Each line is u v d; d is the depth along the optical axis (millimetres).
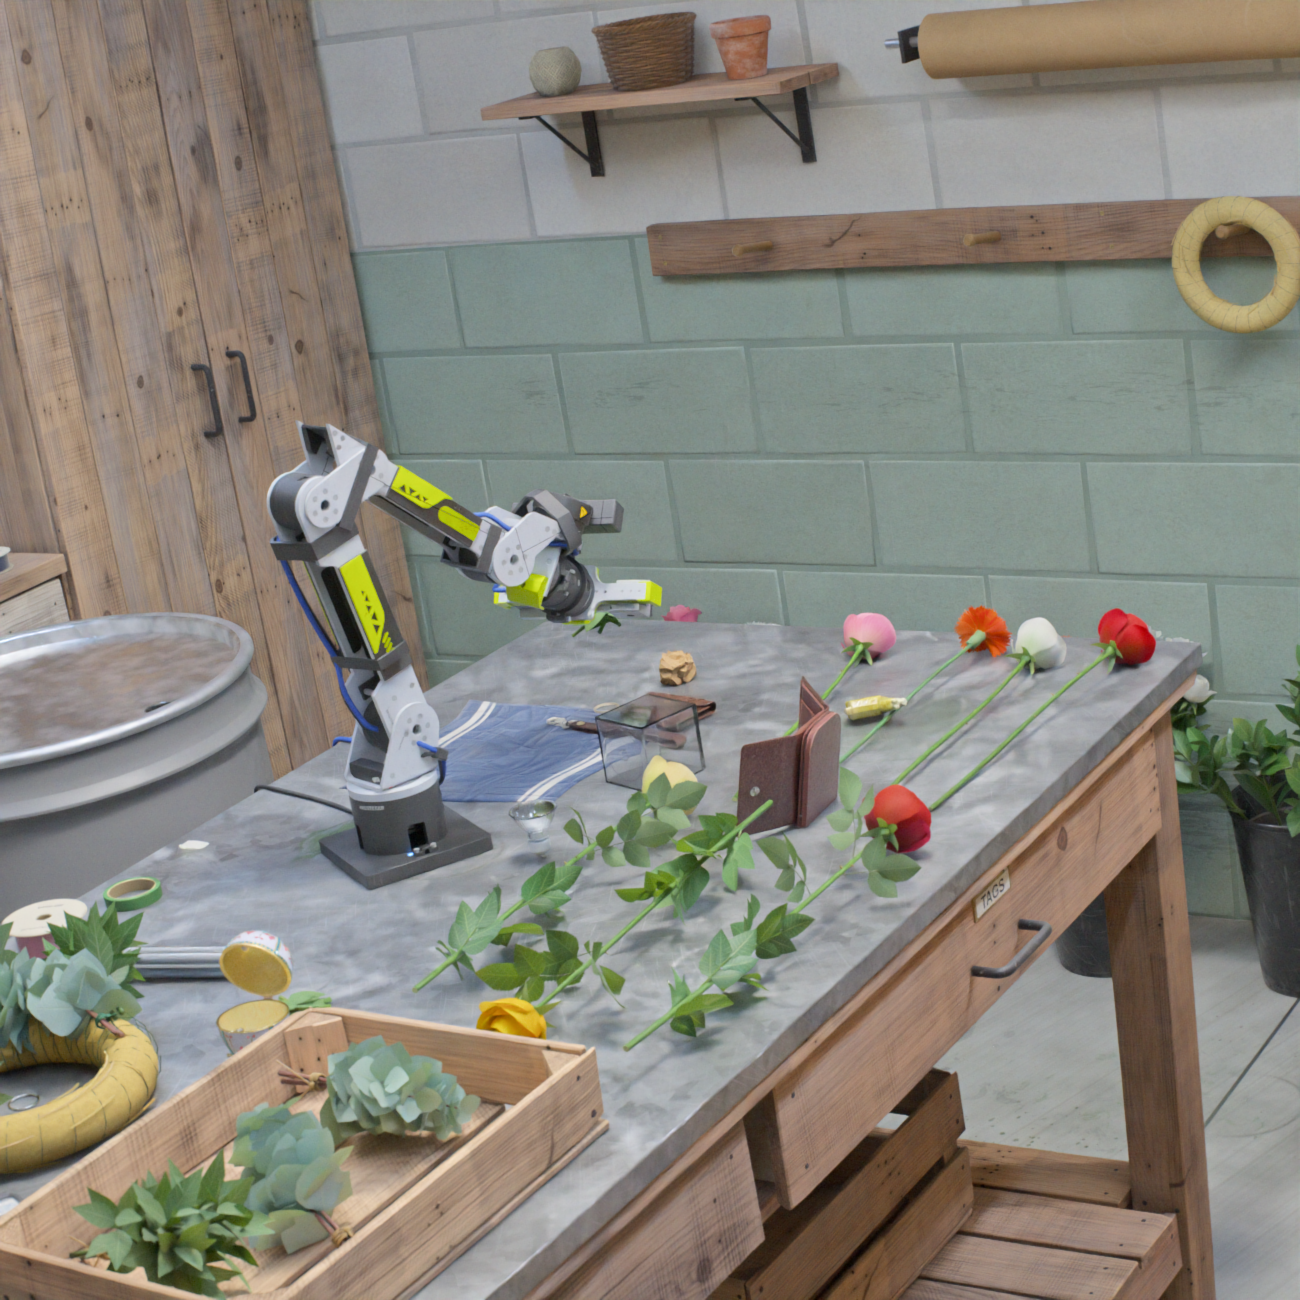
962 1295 3009
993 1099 3906
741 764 2587
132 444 4384
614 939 2358
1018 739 2783
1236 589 4148
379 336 4903
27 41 4122
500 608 4973
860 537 4492
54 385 4224
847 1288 2915
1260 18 3661
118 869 3472
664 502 4688
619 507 2858
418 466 4959
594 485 4757
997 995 2618
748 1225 2227
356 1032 2207
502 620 4981
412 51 4637
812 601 4592
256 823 2900
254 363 4632
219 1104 2137
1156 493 4165
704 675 3148
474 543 2716
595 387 4679
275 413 4686
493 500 4893
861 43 4162
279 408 4694
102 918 2395
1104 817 2822
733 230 4383
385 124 4724
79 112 4232
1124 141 3982
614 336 4620
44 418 4209
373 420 4918
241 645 3697
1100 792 2810
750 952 2277
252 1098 2172
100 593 4338
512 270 4687
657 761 2710
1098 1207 3145
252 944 2241
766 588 4633
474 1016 2340
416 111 4677
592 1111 2076
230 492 4596
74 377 4262
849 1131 2371
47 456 4220
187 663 3749
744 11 4255
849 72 4192
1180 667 2932
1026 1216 3154
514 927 2428
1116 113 3972
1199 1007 4076
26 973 2340
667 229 4451
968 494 4352
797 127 4280
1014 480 4297
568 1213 1977
